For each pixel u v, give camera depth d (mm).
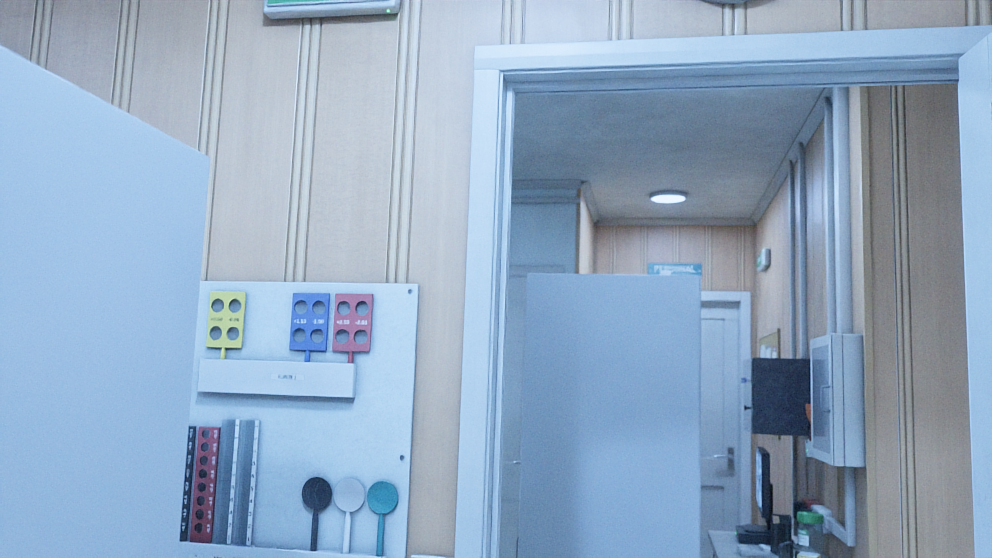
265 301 1681
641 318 2949
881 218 2744
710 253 5682
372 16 1737
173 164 960
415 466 1596
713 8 1609
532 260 4774
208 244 1738
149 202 915
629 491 2879
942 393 2642
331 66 1739
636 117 3625
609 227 5830
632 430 2904
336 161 1709
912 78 1584
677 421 2881
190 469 1650
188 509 1640
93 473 828
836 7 1567
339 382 1609
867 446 2658
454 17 1704
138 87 1815
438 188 1662
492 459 1606
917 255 2709
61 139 777
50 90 761
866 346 2698
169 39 1817
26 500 738
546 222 4788
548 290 3022
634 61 1612
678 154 4172
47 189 759
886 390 2673
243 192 1737
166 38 1819
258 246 1715
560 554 2893
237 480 1642
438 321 1626
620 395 2927
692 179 4656
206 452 1649
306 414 1634
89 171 816
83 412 812
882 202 2750
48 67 1863
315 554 1571
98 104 828
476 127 1649
